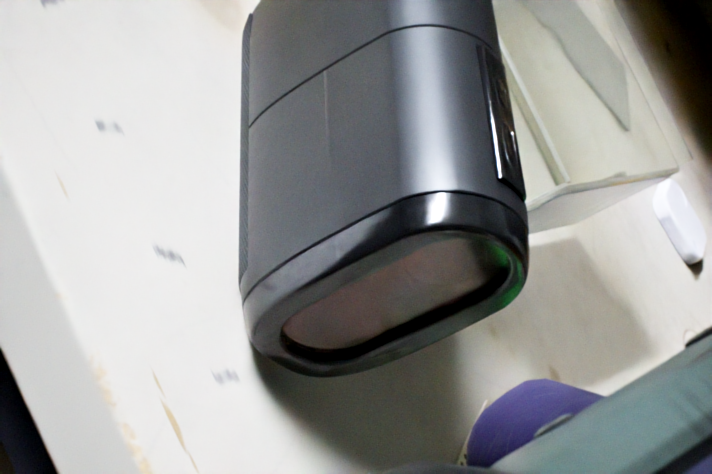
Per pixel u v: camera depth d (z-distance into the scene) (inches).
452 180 11.32
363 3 13.02
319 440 13.05
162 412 11.38
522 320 18.03
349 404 13.76
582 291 20.24
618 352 20.37
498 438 4.50
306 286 11.68
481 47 12.50
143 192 12.52
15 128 11.43
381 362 12.66
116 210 12.08
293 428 12.80
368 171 11.73
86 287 11.30
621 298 21.48
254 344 12.37
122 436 10.97
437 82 12.02
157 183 12.76
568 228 20.91
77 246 11.43
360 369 12.75
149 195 12.58
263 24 14.17
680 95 30.54
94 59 12.80
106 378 11.03
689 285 24.76
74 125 12.12
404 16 12.60
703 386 2.28
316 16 13.44
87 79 12.57
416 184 11.33
